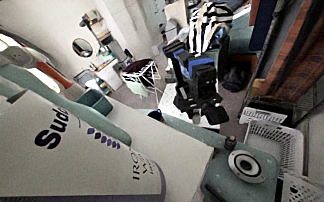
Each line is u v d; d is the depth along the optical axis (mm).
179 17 3068
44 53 127
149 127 240
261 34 806
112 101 393
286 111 1139
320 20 467
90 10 2668
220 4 1174
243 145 423
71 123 59
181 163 167
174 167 167
